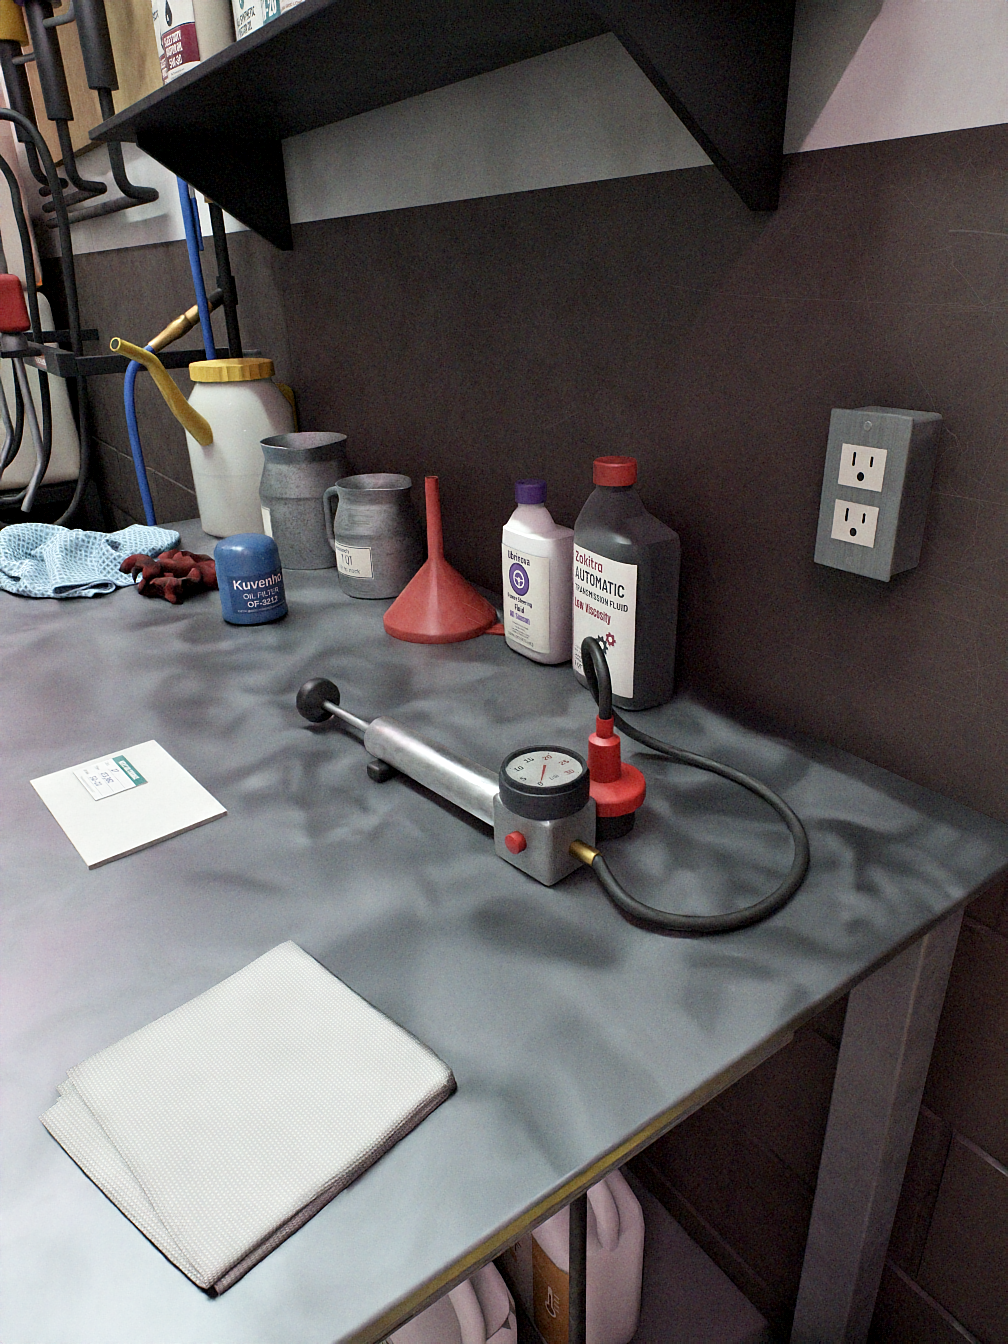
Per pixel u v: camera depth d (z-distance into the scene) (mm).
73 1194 392
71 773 721
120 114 1089
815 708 742
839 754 724
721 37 576
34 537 1243
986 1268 742
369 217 1127
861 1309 800
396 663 916
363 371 1246
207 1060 451
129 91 1666
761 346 695
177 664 929
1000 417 562
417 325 1099
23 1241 374
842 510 626
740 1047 456
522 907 561
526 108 842
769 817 644
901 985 639
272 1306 347
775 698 776
